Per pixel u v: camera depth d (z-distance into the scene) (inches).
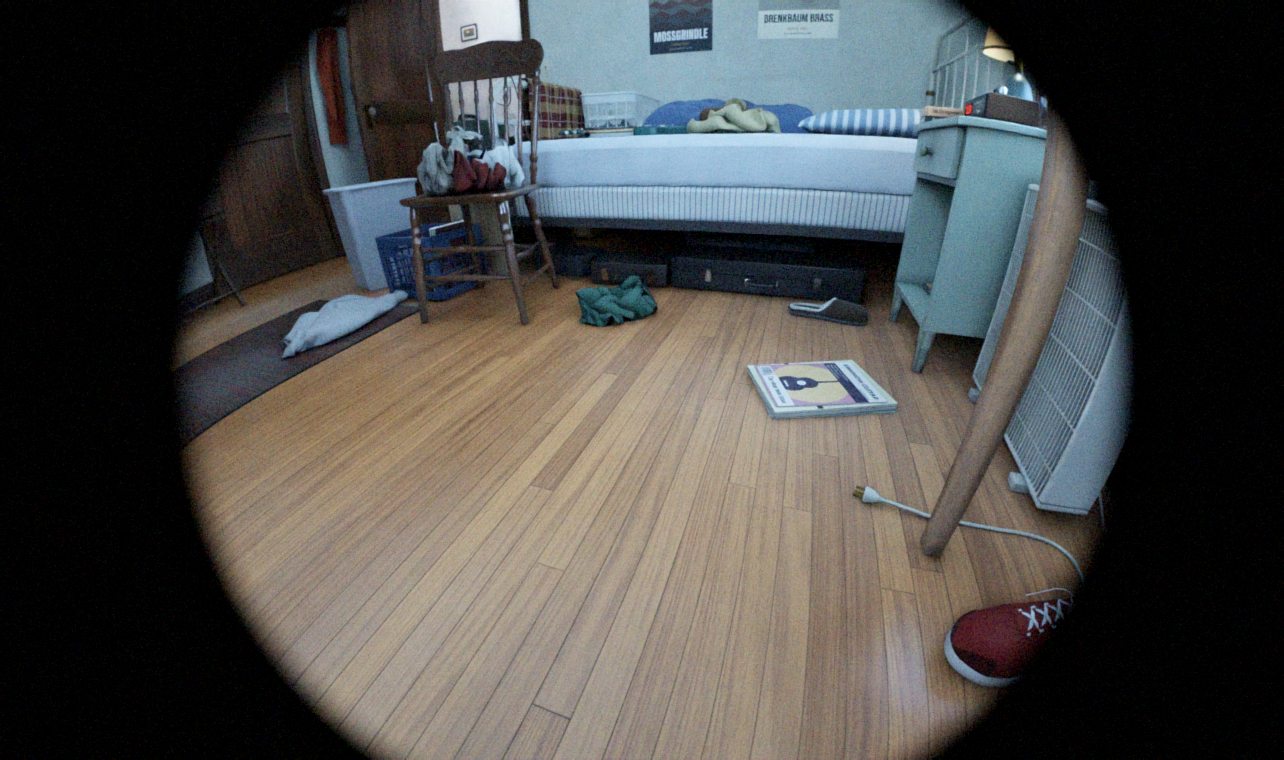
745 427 36.82
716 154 59.44
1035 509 26.60
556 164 67.52
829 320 58.17
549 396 42.12
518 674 19.10
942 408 38.50
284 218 93.94
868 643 19.88
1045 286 15.78
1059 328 26.27
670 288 73.24
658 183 64.45
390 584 23.32
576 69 104.09
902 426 36.25
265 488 30.03
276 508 28.21
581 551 25.75
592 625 21.48
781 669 19.10
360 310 62.63
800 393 39.70
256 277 89.42
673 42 94.46
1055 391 26.05
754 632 20.89
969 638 17.03
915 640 19.71
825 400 38.52
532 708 17.69
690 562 24.91
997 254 36.57
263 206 88.02
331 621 20.83
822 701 17.59
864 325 56.79
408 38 101.83
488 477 31.79
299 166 94.26
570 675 19.13
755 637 20.65
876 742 15.63
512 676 19.00
